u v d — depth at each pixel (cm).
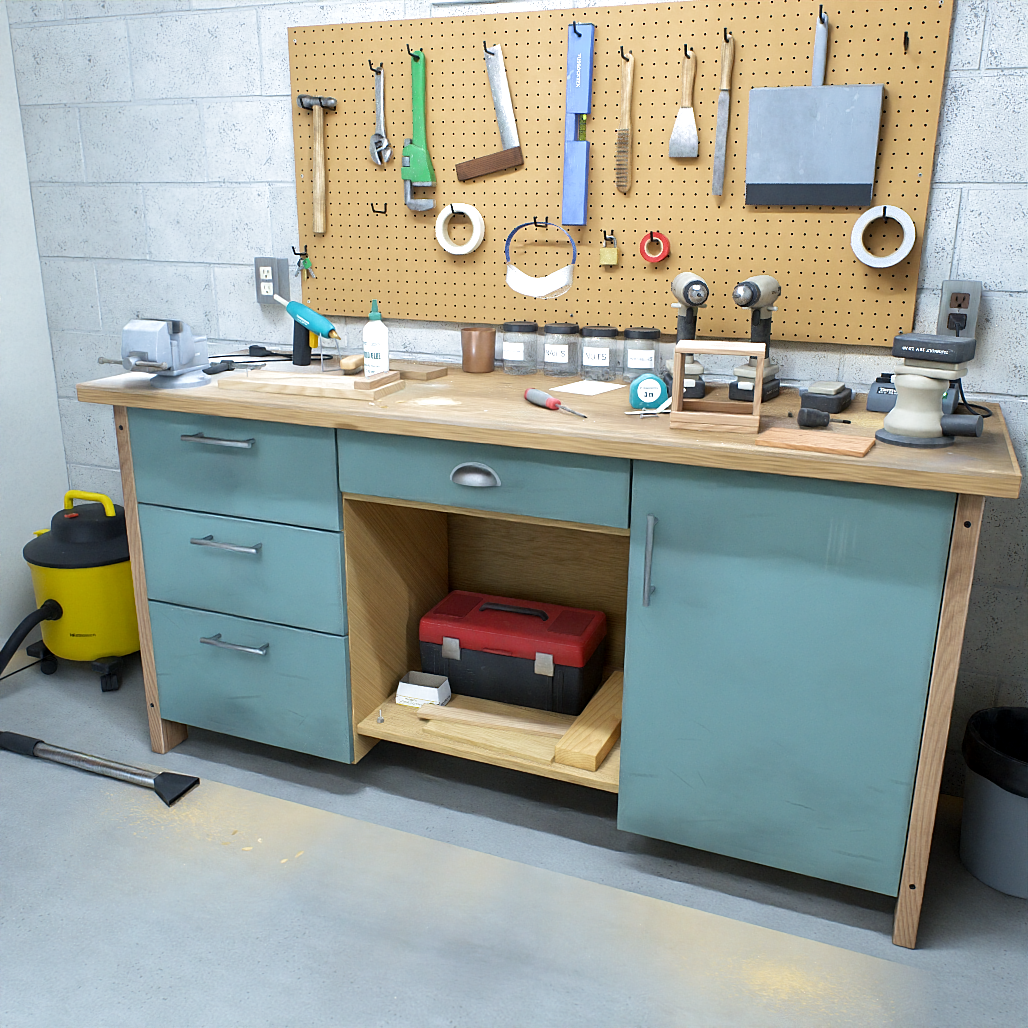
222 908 186.7
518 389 207.0
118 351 280.4
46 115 267.4
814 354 209.3
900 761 168.9
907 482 150.7
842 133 189.7
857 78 190.1
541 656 218.2
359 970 171.9
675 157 206.7
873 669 166.3
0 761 234.8
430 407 188.0
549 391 205.1
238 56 241.0
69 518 264.8
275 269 247.0
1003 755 185.4
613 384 213.2
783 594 168.6
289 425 197.7
